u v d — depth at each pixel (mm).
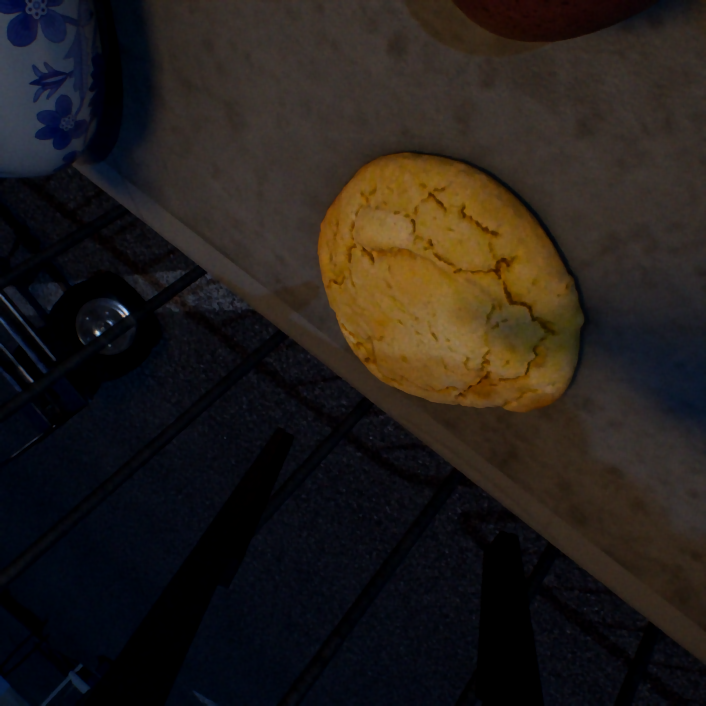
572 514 243
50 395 2027
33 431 3143
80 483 3192
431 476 1610
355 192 201
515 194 183
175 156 253
